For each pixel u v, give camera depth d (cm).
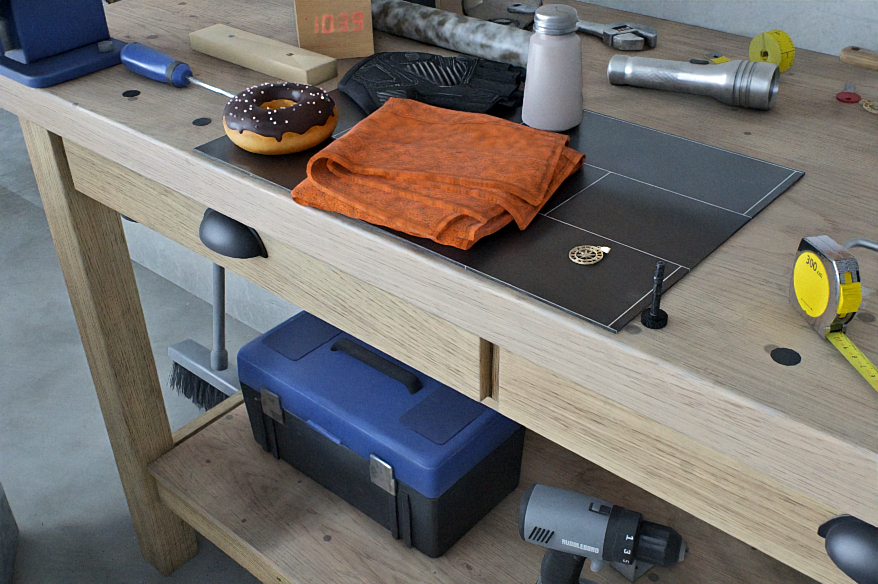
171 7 126.9
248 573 162.1
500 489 138.4
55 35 107.1
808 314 64.0
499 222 74.1
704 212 76.8
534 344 68.5
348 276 90.1
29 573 163.4
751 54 99.9
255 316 218.2
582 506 109.5
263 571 138.2
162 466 148.8
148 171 95.3
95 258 129.1
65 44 108.4
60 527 171.9
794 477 58.1
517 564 130.9
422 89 95.7
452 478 125.7
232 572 162.3
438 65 100.4
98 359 138.9
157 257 238.1
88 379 207.1
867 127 89.9
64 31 107.7
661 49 108.7
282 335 145.6
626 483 143.0
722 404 59.4
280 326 147.9
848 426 55.9
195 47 112.1
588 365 65.8
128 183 111.5
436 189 76.4
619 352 63.3
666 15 117.9
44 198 126.8
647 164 84.2
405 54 103.0
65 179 121.6
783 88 98.2
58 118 103.5
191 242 107.5
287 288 98.2
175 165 91.3
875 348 61.9
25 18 103.9
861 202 78.0
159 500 154.1
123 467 151.9
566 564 113.4
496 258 71.9
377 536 135.8
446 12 109.3
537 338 68.0
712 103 95.5
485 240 74.1
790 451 57.5
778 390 58.7
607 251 71.7
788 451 57.6
